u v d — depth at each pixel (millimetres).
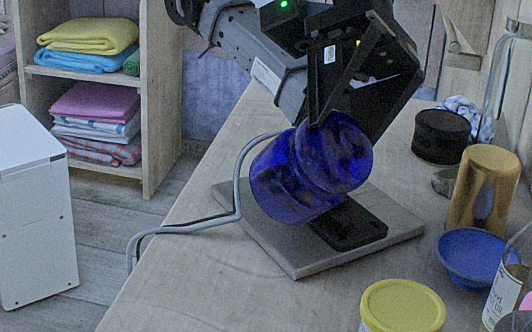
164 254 691
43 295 1820
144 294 631
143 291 635
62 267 1823
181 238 719
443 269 676
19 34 2188
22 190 1640
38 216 1703
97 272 1963
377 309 546
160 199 2357
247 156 897
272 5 633
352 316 609
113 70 2190
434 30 2171
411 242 722
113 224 2201
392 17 560
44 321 1750
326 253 676
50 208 1717
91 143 2344
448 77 2002
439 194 819
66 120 2343
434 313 540
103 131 2316
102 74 2195
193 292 637
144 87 2146
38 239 1732
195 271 667
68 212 1760
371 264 684
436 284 653
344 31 558
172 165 2578
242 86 2489
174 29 2329
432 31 2176
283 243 691
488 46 1325
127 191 2398
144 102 2172
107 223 2205
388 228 704
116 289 1895
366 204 766
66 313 1787
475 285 617
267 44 739
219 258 689
